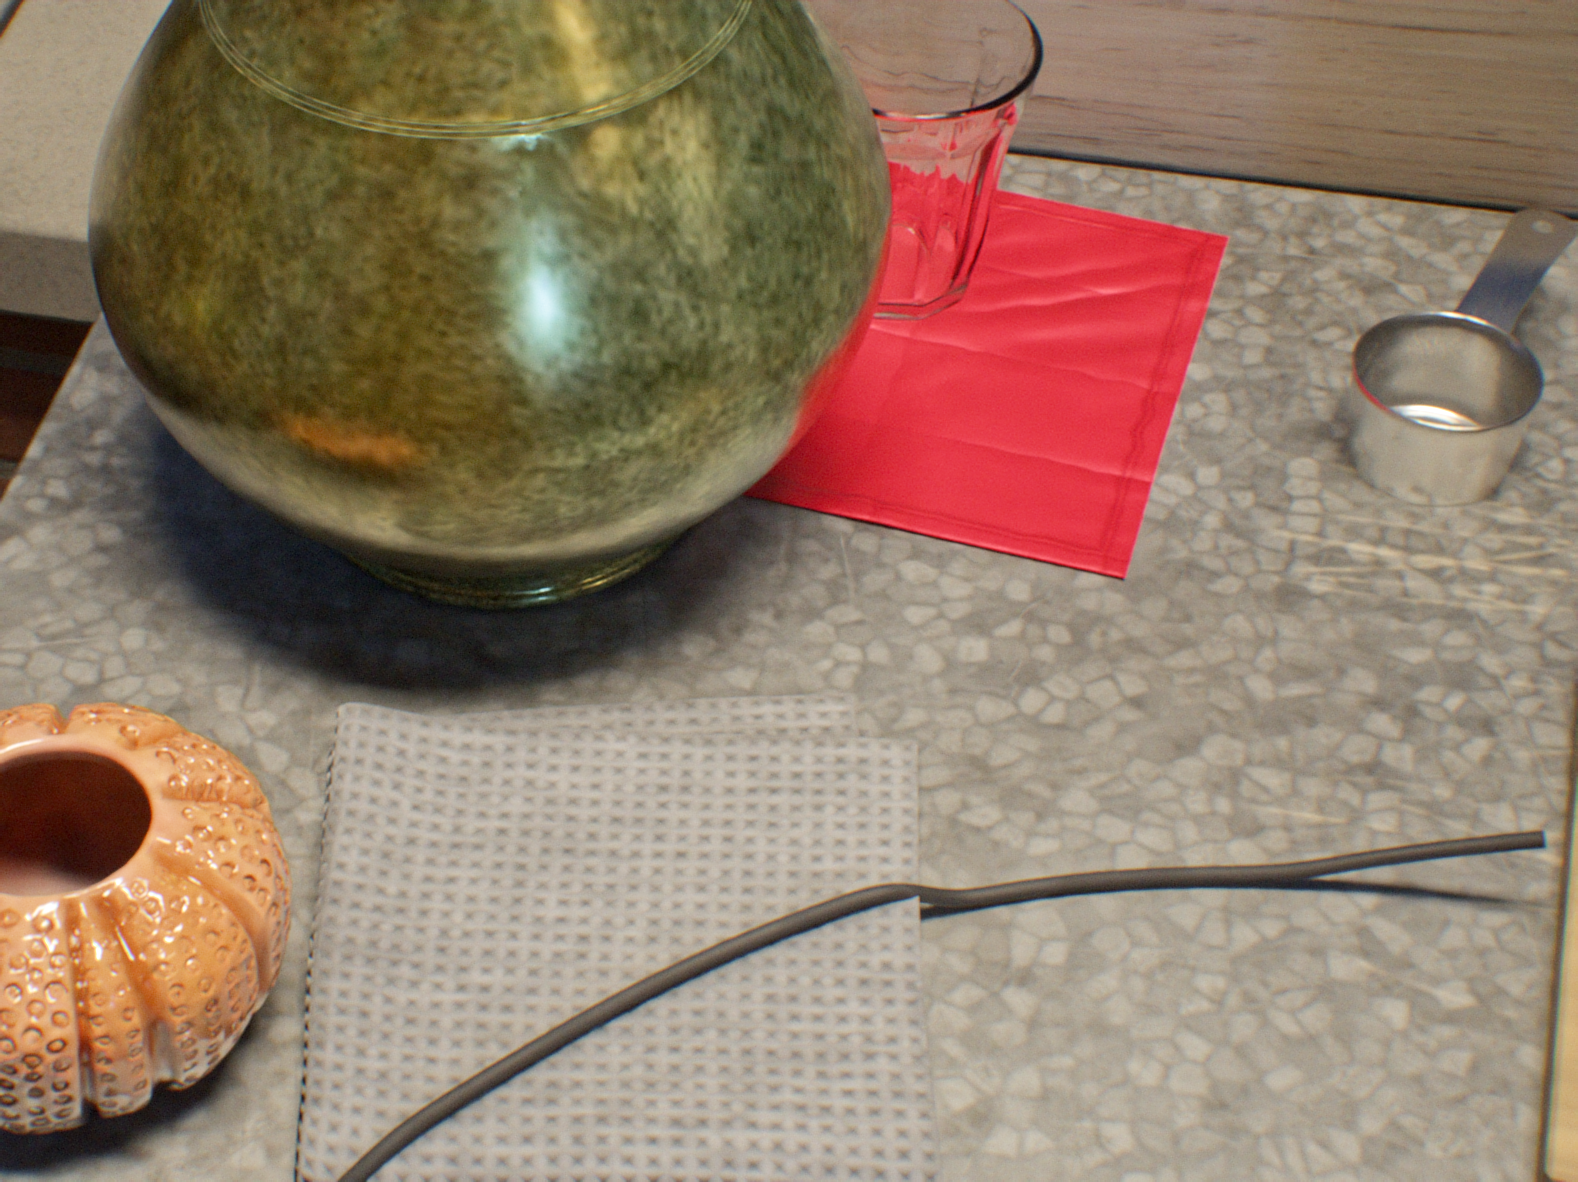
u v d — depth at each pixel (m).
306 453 0.807
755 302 0.806
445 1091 0.766
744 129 0.803
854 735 0.860
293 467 0.813
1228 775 0.862
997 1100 0.780
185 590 0.913
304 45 0.785
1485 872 0.837
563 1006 0.787
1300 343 1.001
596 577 0.909
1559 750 0.870
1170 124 1.056
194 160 0.808
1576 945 0.797
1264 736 0.873
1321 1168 0.766
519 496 0.806
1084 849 0.841
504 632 0.901
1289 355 0.996
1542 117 1.026
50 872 0.813
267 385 0.802
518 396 0.789
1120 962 0.812
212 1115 0.774
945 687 0.886
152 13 1.316
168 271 0.815
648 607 0.909
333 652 0.894
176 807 0.755
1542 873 0.836
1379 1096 0.782
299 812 0.849
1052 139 1.069
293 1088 0.781
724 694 0.883
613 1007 0.781
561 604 0.910
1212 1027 0.797
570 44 0.777
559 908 0.811
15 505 0.940
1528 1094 0.783
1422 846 0.817
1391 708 0.881
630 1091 0.767
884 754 0.851
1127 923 0.822
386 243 0.781
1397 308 1.014
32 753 0.770
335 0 0.780
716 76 0.799
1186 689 0.886
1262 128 1.050
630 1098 0.765
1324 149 1.051
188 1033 0.741
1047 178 1.066
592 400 0.792
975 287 1.019
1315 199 1.058
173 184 0.813
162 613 0.906
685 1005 0.787
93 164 1.237
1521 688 0.887
